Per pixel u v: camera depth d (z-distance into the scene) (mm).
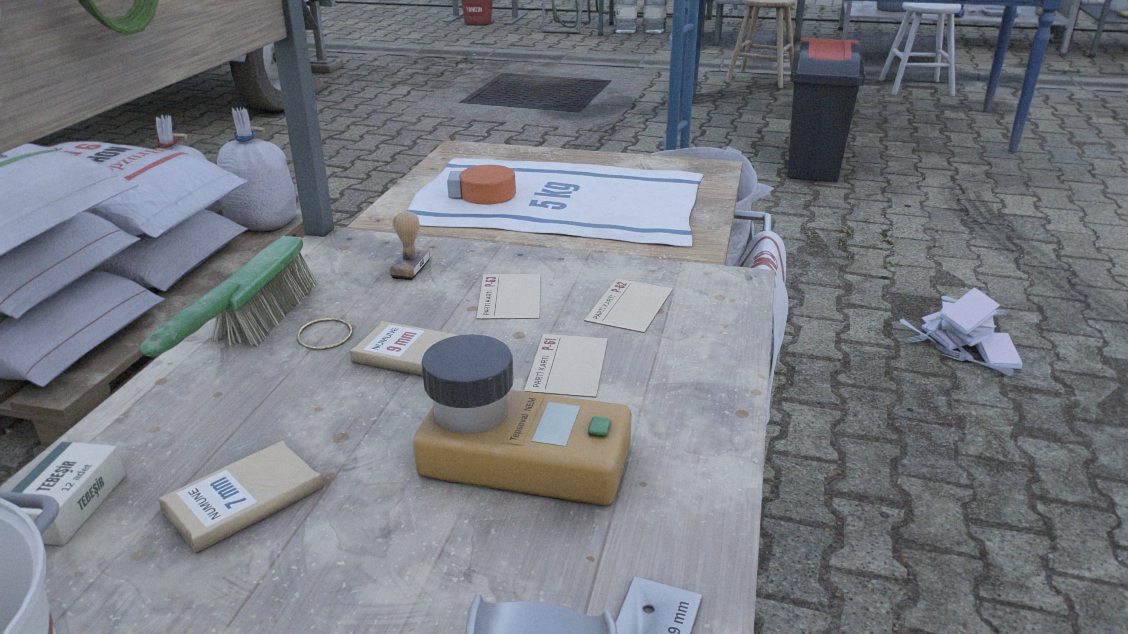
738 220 1688
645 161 1539
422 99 4719
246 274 928
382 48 5842
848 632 1578
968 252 2982
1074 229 3145
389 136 4156
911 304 2662
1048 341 2467
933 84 4941
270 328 946
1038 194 3447
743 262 1464
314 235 1166
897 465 1992
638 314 971
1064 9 5788
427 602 612
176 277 2407
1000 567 1714
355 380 860
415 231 1042
